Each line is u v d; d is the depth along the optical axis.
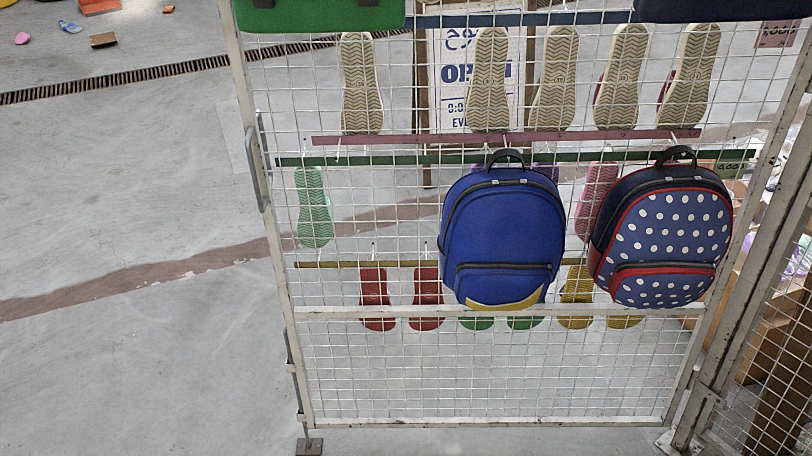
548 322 2.560
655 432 2.208
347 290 2.712
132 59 4.220
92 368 2.464
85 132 3.621
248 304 2.672
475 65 1.362
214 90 3.915
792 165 1.454
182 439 2.237
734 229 1.581
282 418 2.284
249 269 2.817
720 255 1.453
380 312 1.764
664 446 2.165
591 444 2.182
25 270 2.852
